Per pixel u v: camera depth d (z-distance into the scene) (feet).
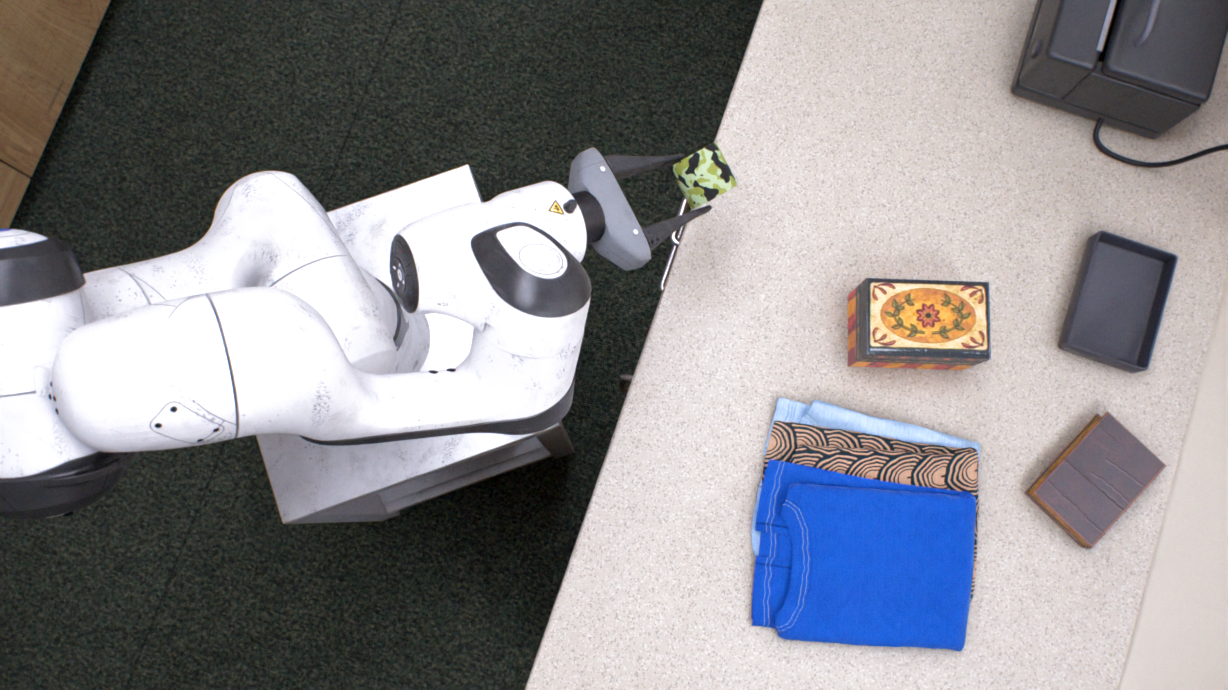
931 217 4.205
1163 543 4.006
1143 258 4.167
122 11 6.979
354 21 6.962
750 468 4.055
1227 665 3.937
